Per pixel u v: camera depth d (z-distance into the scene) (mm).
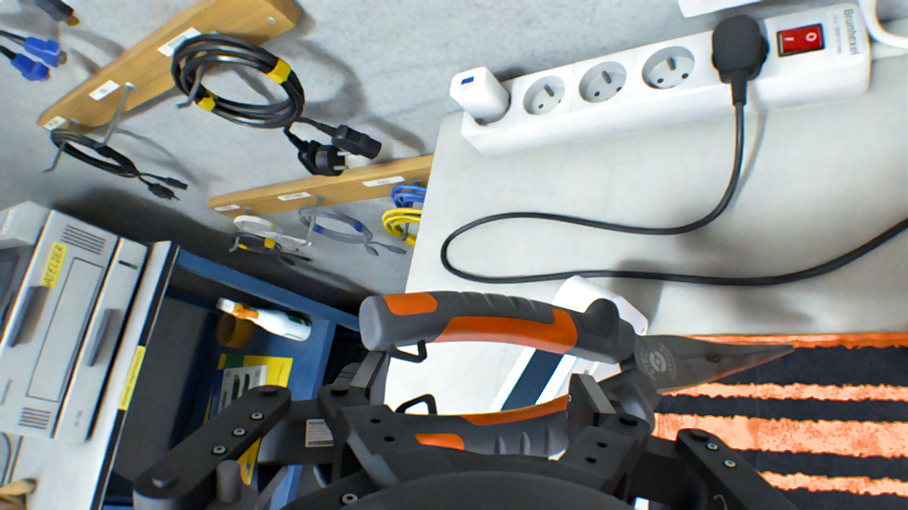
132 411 1379
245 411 134
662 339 248
